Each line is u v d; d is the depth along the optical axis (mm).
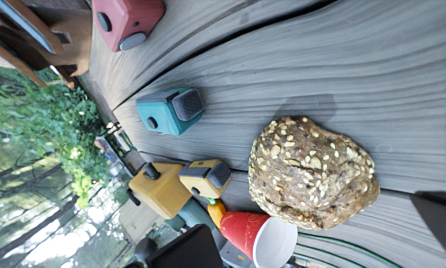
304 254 246
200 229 74
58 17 1121
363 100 70
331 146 89
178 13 97
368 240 130
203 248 69
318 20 60
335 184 84
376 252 135
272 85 100
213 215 260
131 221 2987
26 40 1261
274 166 106
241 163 174
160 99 119
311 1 57
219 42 118
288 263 1839
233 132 150
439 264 104
